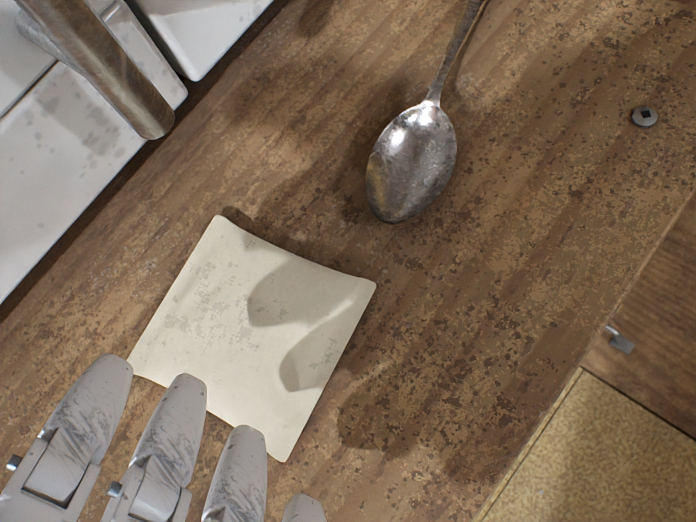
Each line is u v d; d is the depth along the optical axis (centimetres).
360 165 20.8
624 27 20.6
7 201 18.0
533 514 90.6
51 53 14.9
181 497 12.3
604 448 91.9
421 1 23.0
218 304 19.1
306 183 21.0
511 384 17.0
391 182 19.9
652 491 88.4
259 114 22.6
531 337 17.4
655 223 17.9
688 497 87.1
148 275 21.0
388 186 19.8
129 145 20.7
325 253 19.8
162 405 14.2
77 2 11.9
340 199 20.5
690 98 19.1
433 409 17.2
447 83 21.3
